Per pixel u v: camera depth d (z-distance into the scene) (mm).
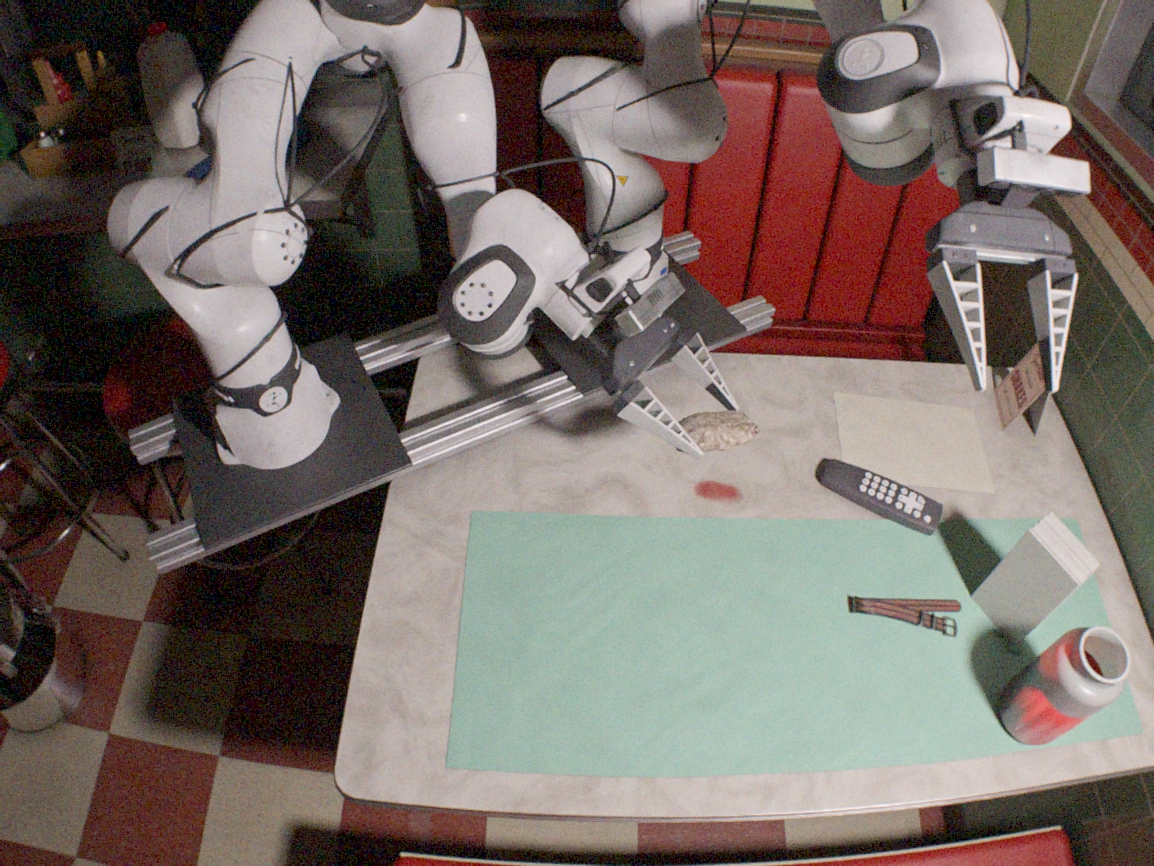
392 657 822
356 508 1865
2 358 1314
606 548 924
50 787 1315
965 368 1152
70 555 1726
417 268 1740
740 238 1483
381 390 1857
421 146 793
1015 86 525
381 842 1327
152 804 1327
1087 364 1019
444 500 969
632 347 796
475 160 818
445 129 773
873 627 850
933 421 1072
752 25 1269
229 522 881
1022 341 1218
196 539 870
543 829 1361
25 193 1240
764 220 1454
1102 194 958
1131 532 892
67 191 1230
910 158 640
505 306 766
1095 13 918
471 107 773
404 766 738
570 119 906
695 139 850
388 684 800
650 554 919
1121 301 928
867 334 1637
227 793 1365
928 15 547
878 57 552
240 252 674
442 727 769
